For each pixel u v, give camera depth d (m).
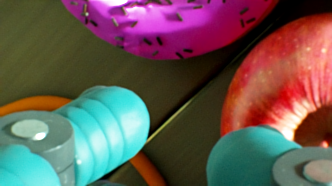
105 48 0.402
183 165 0.403
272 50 0.316
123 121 0.179
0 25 0.416
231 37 0.350
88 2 0.361
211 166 0.189
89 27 0.370
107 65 0.403
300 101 0.306
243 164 0.183
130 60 0.399
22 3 0.410
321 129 0.318
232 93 0.325
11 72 0.420
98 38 0.402
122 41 0.364
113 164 0.179
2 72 0.422
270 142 0.185
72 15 0.403
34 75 0.417
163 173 0.407
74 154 0.170
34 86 0.418
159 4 0.352
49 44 0.410
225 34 0.349
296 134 0.316
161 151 0.405
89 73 0.407
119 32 0.361
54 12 0.406
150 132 0.406
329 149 0.182
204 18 0.346
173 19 0.350
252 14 0.345
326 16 0.324
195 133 0.398
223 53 0.384
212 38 0.351
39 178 0.158
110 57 0.402
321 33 0.311
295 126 0.313
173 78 0.395
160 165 0.407
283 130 0.313
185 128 0.399
